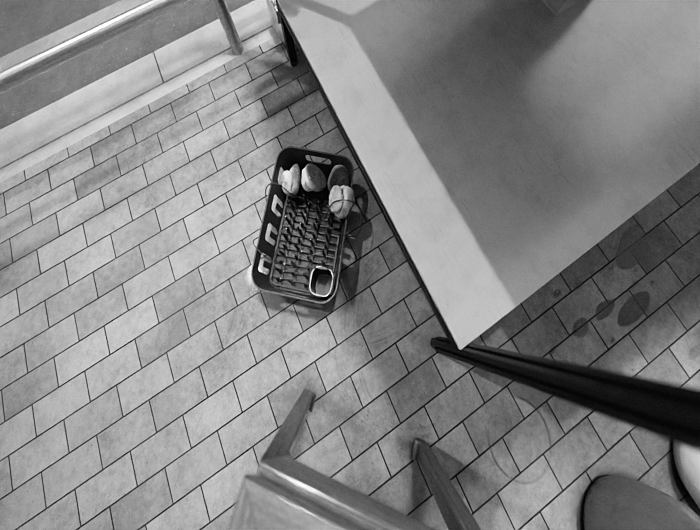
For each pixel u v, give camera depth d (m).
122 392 0.762
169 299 0.821
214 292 0.823
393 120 0.686
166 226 0.877
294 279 0.802
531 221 0.615
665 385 0.212
